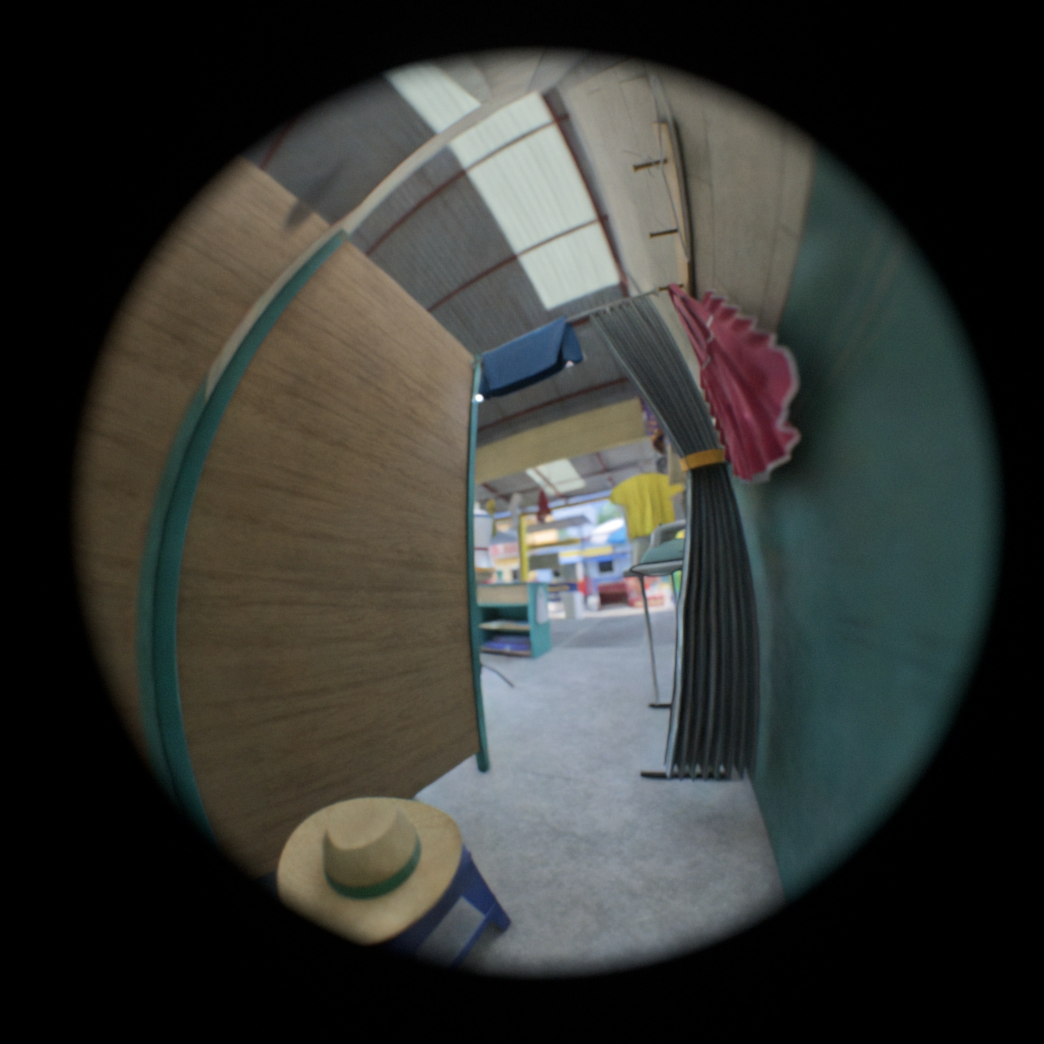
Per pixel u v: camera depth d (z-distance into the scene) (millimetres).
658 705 1209
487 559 1921
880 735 112
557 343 1010
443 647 814
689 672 577
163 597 197
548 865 351
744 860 230
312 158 63
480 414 3775
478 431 4028
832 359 185
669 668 1787
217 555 308
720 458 645
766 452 363
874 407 145
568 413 3603
